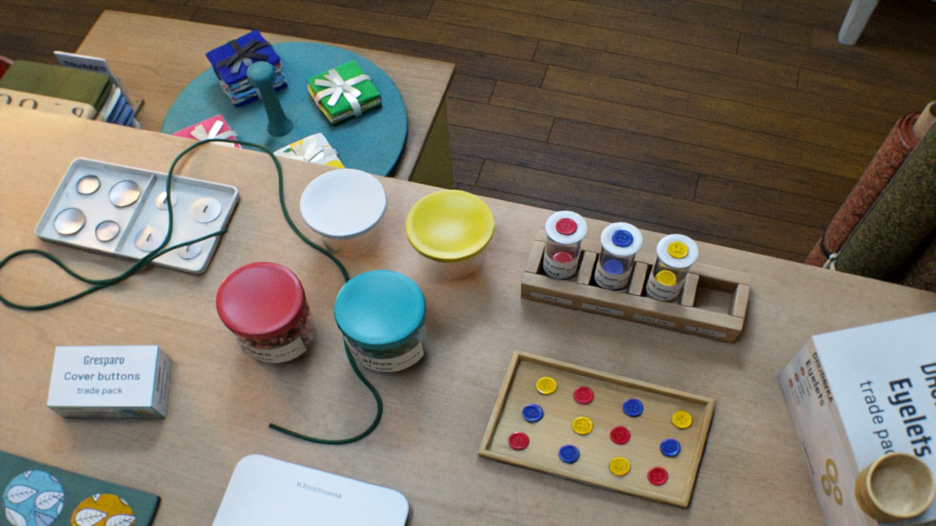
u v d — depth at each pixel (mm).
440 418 915
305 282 991
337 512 855
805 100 2187
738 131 2147
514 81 2232
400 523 848
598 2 2352
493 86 2227
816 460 851
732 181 2081
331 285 988
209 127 1490
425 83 1613
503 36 2303
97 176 1061
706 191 2070
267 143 1518
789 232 2014
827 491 834
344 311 865
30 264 1012
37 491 872
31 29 2386
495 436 900
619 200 2065
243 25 2352
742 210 2044
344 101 1506
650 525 857
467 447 900
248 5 2386
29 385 941
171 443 908
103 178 1060
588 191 2078
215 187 1041
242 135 1528
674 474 876
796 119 2160
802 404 866
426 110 1585
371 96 1510
